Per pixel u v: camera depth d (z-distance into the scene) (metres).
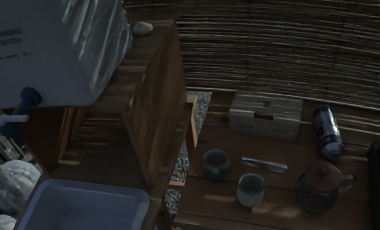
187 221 0.812
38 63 0.515
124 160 0.969
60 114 0.963
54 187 0.955
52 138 0.950
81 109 1.075
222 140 0.931
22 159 2.082
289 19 0.743
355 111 0.934
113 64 0.631
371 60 0.772
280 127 0.868
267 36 0.810
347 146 0.868
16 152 2.140
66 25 0.454
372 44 0.731
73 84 0.553
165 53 0.786
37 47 0.480
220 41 0.864
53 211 1.005
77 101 0.592
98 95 0.605
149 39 0.713
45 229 0.976
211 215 0.812
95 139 1.035
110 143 1.015
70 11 0.449
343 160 0.845
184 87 1.017
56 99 0.597
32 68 0.528
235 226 0.788
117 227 0.994
